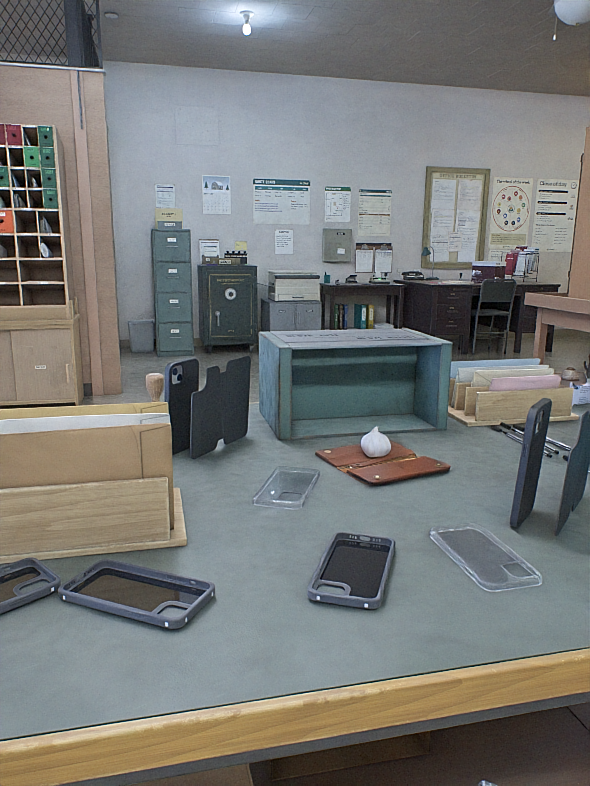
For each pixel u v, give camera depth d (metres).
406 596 0.659
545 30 5.482
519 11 5.045
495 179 7.791
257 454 1.105
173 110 6.761
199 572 0.703
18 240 4.242
